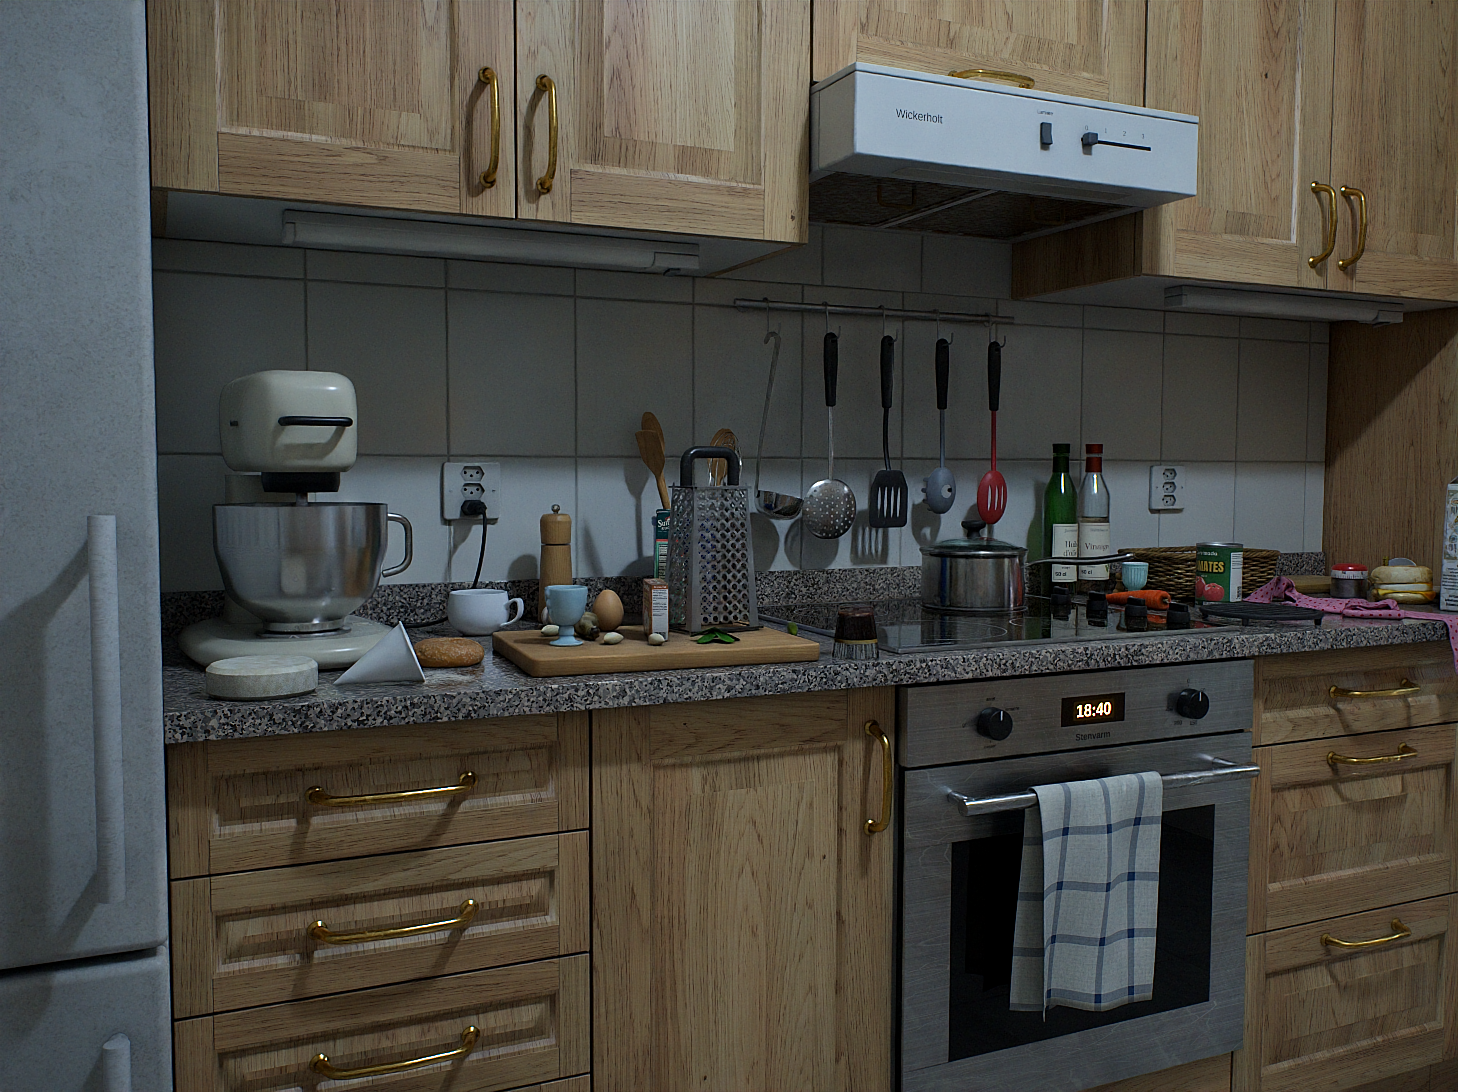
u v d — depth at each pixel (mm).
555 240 1670
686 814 1484
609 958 1452
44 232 1099
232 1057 1292
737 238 1722
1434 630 1959
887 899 1608
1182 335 2511
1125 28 1974
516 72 1577
